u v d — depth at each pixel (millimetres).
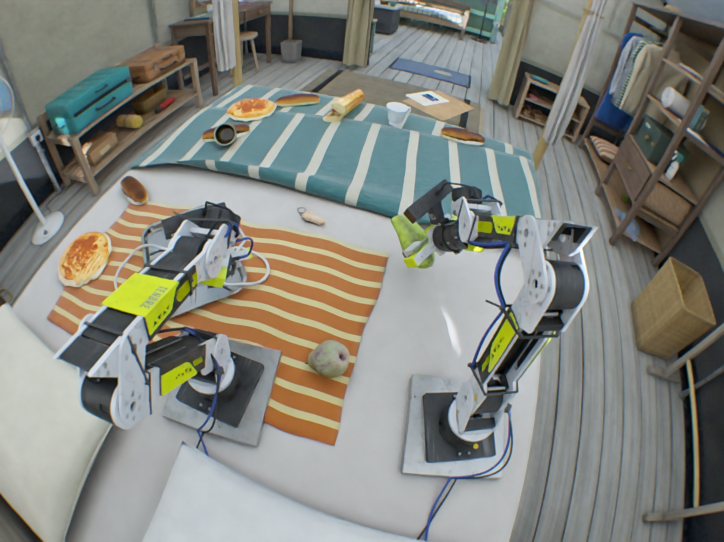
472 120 1693
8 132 1247
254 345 714
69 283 757
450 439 581
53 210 1730
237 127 1195
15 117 1253
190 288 414
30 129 1391
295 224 956
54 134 1522
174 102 2305
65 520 372
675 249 1658
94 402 270
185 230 496
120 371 276
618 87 1915
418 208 658
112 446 548
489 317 817
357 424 646
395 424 650
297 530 422
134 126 2003
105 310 316
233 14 1285
